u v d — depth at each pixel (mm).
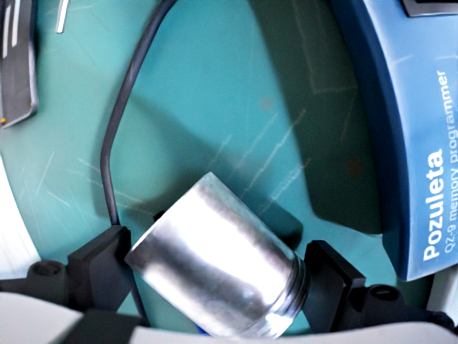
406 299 102
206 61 100
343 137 93
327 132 94
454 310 69
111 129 115
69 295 55
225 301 71
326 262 77
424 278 96
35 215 174
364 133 90
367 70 63
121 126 121
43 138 143
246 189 111
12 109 146
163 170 121
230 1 89
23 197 174
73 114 129
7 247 159
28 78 132
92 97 122
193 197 77
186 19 96
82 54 116
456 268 69
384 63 53
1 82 145
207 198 80
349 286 62
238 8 89
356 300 61
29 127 146
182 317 151
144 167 123
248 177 109
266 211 111
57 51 121
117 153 126
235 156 108
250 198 112
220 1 90
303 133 97
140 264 75
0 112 149
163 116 113
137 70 105
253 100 99
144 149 120
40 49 125
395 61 52
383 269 102
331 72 87
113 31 107
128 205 134
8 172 174
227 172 111
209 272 71
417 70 50
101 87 118
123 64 111
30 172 159
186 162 116
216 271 72
